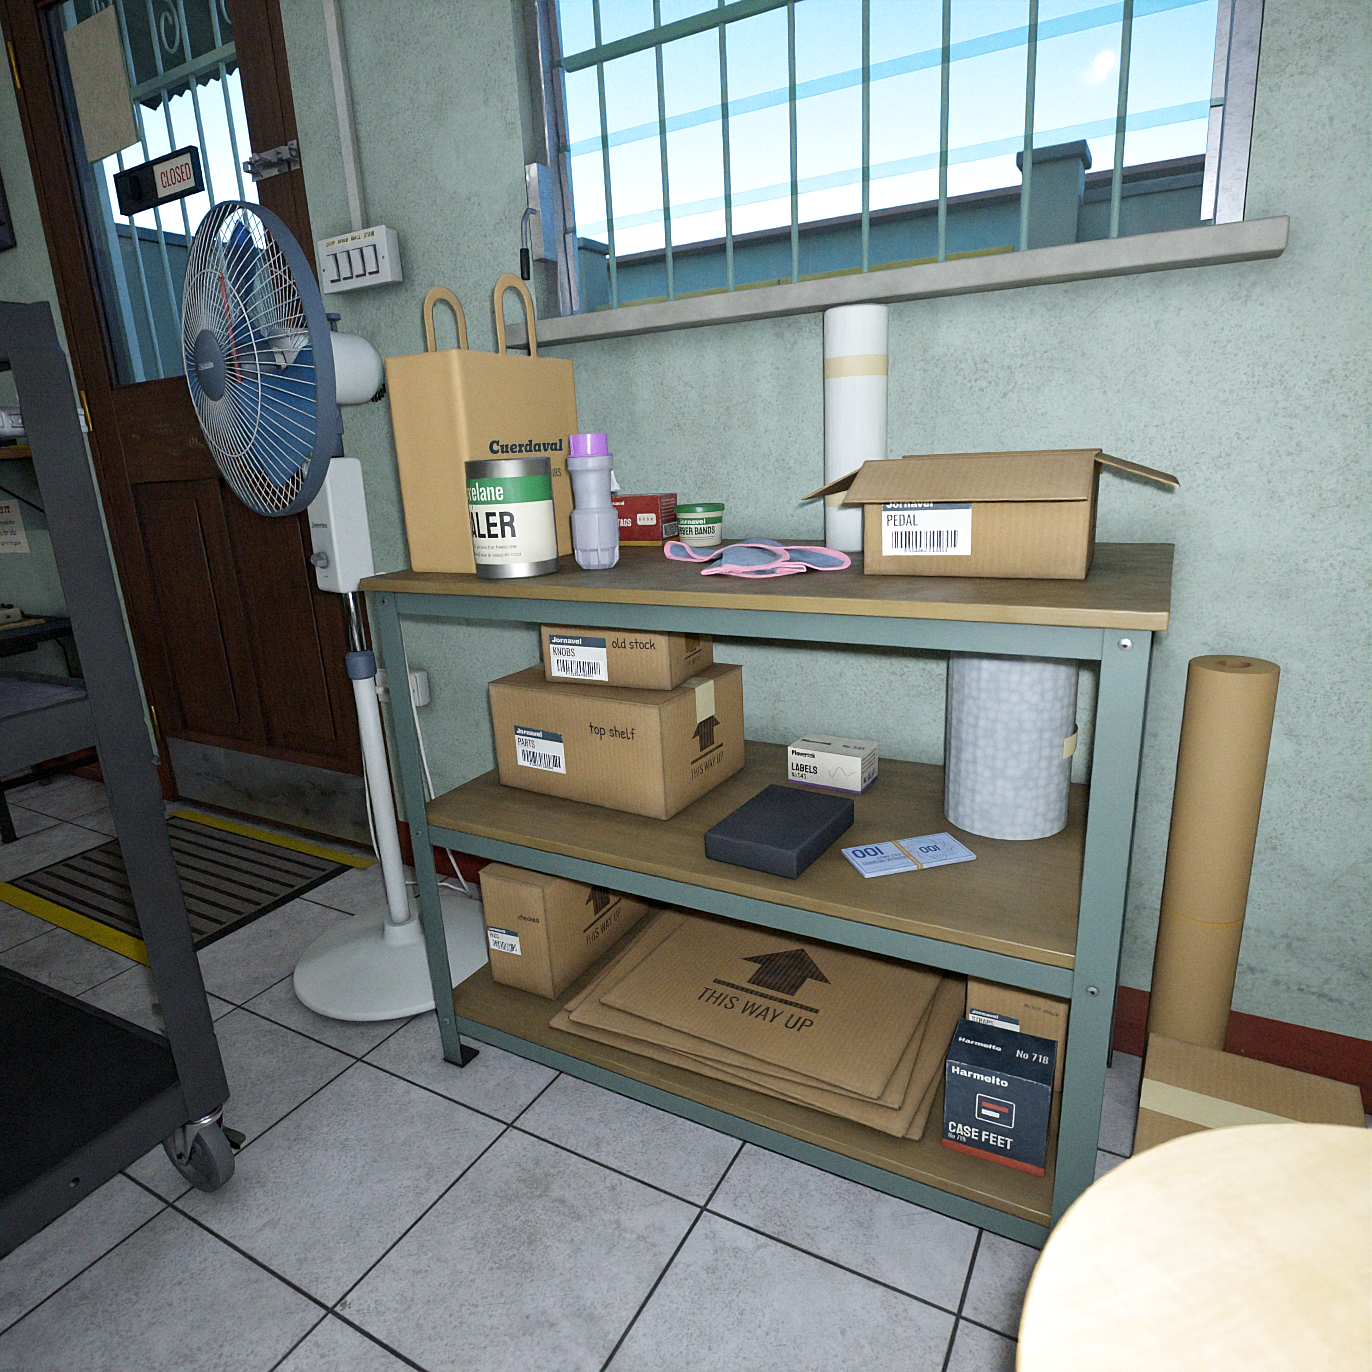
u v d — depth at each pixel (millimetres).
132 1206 1083
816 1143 1010
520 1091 1254
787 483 1294
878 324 1050
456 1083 1277
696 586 912
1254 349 977
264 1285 969
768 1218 1026
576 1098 1235
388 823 1516
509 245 1421
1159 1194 422
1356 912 1073
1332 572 995
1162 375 1027
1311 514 991
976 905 893
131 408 2051
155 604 2220
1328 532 987
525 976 1295
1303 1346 347
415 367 1064
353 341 1322
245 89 1615
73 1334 919
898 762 1296
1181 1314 363
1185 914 1055
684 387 1335
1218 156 990
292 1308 941
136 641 2305
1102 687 723
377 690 1770
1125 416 1057
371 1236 1027
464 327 1204
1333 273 925
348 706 1939
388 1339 903
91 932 1747
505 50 1332
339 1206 1071
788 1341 881
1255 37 928
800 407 1254
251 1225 1049
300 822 2149
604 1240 1008
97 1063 1058
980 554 869
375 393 1377
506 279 1095
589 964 1355
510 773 1270
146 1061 1058
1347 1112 864
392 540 1731
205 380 1222
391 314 1581
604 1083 1162
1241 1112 873
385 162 1499
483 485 1012
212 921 1760
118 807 911
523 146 1363
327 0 1451
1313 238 925
